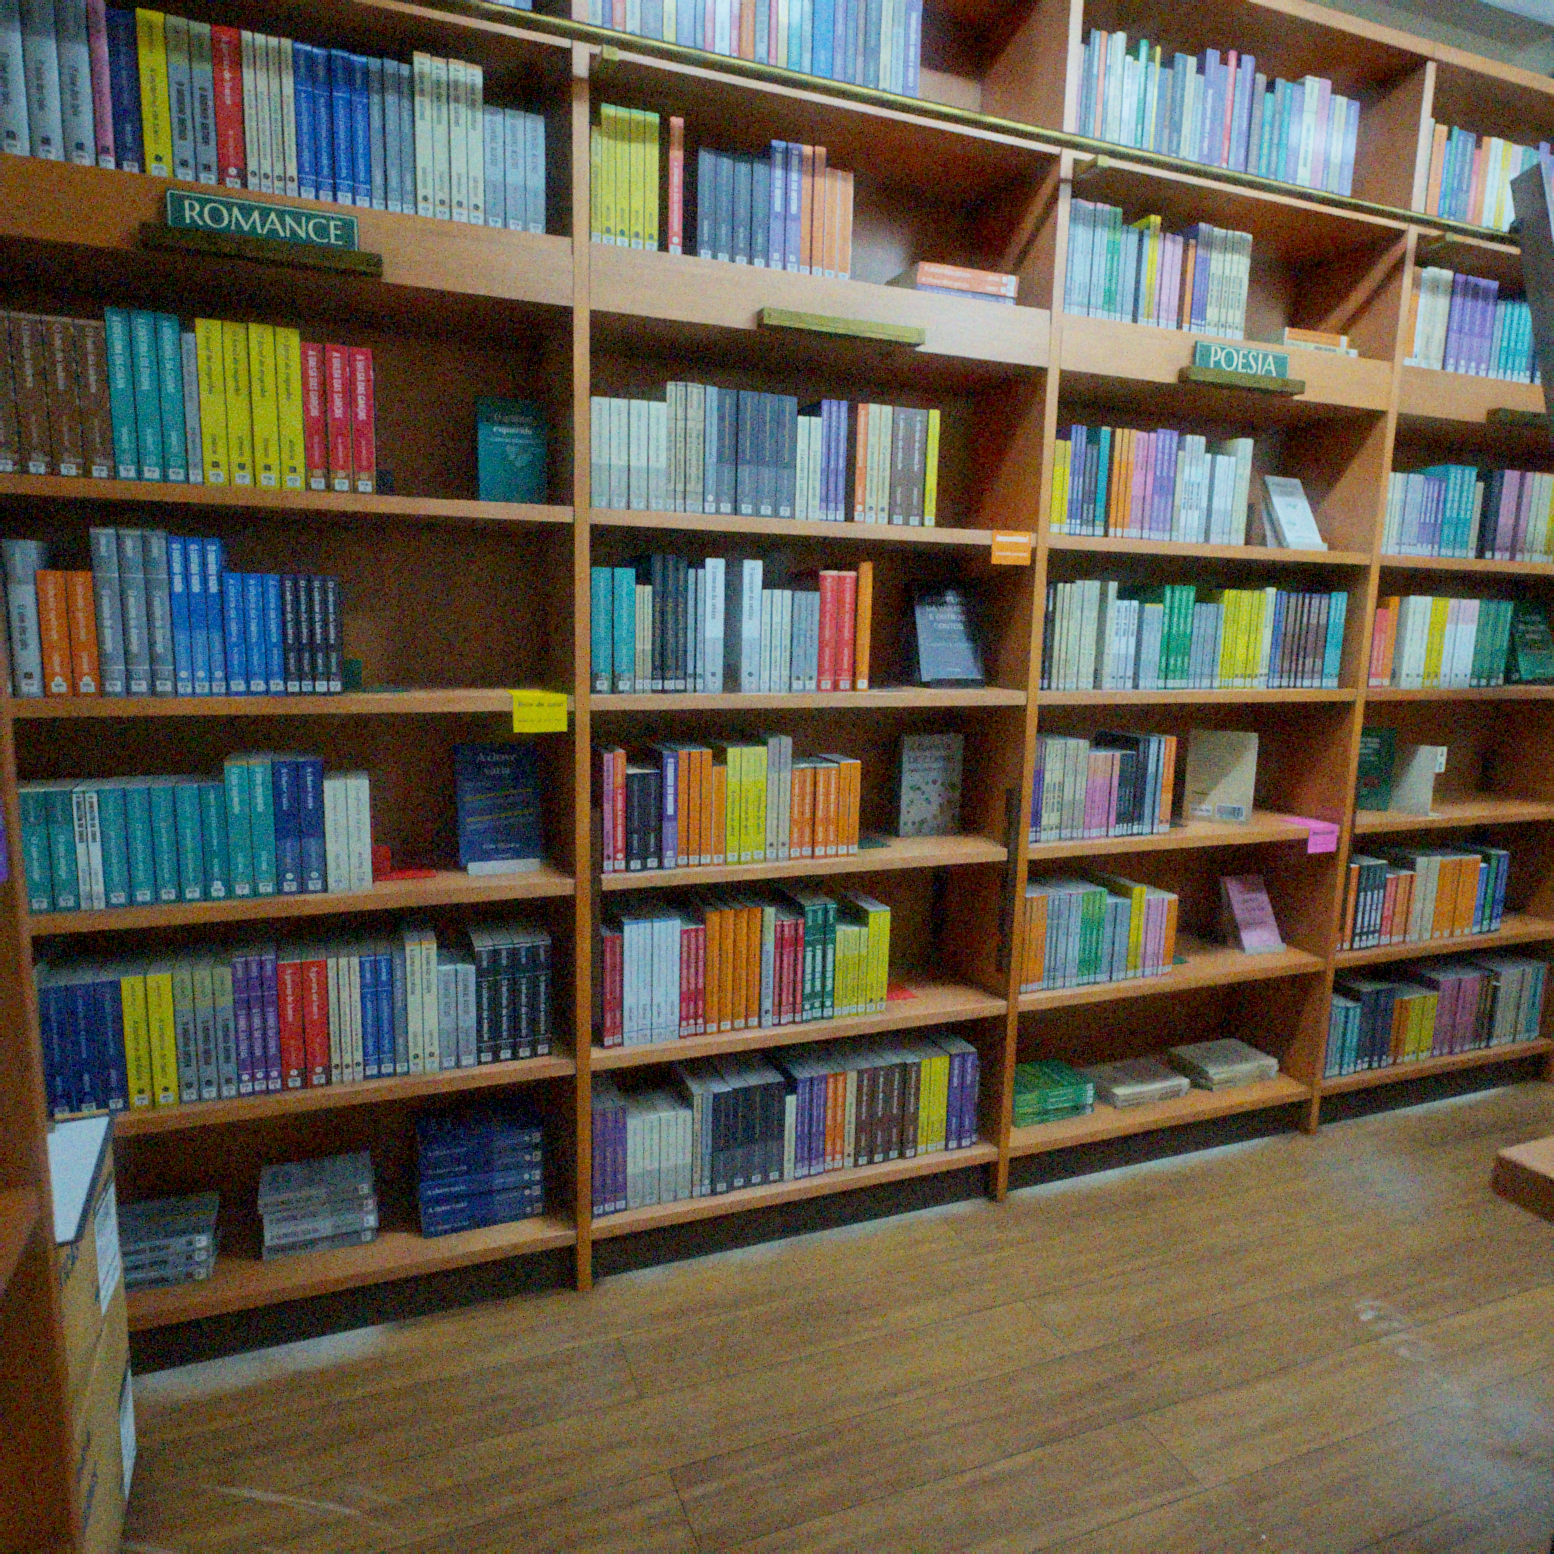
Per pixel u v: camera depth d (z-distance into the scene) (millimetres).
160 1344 1707
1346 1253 2115
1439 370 2365
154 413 1511
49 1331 867
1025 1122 2342
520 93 1759
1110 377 2067
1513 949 2998
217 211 1464
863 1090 2134
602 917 1992
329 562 1856
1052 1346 1825
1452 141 2317
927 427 1962
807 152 1801
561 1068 1858
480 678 1980
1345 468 2429
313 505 1578
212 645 1586
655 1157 1988
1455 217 2356
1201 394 2204
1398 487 2414
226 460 1555
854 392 2165
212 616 1580
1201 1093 2532
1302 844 2575
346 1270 1787
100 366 1481
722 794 1921
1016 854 2145
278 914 1648
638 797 1861
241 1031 1681
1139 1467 1571
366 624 1893
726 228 1769
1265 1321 1904
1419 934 2681
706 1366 1756
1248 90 2104
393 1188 2038
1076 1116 2400
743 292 1761
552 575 1904
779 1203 2096
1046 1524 1468
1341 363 2259
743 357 1979
